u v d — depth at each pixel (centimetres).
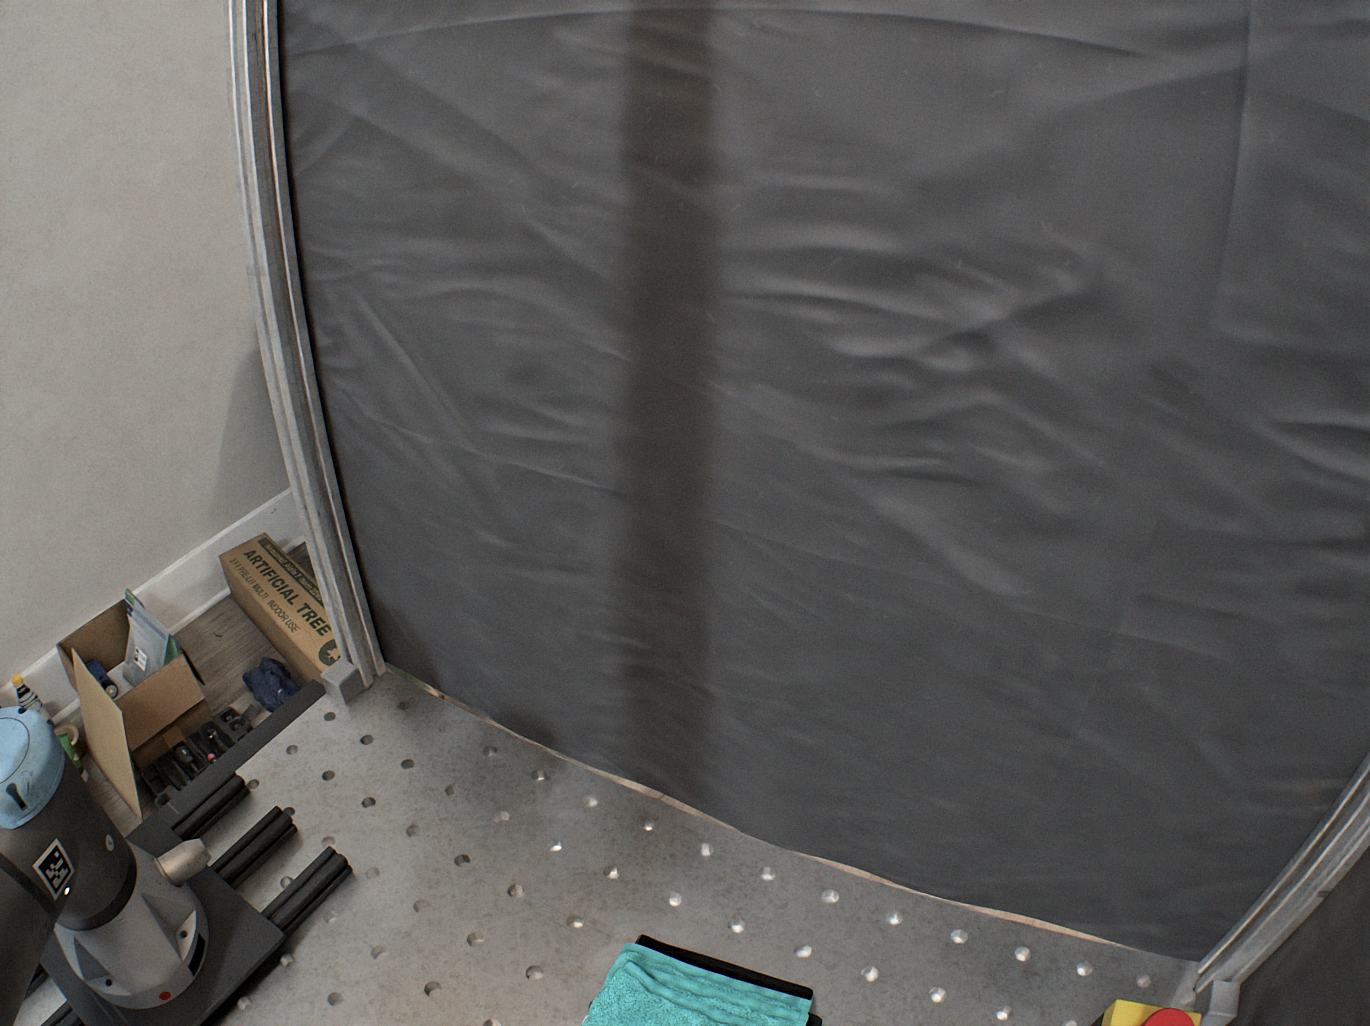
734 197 37.5
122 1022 35.0
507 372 49.1
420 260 48.6
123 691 151.2
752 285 39.1
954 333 35.5
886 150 32.9
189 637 182.3
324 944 47.3
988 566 39.8
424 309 50.3
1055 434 35.1
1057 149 29.5
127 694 136.0
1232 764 37.1
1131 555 35.7
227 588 198.7
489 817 59.4
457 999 45.1
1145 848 42.6
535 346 47.1
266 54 45.0
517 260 44.9
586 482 50.2
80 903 33.4
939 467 38.9
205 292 174.6
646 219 40.4
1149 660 37.6
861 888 54.1
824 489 42.1
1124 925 46.0
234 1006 41.1
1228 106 24.9
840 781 51.8
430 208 46.3
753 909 52.8
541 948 49.4
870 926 51.1
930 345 36.3
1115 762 41.3
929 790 48.5
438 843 56.8
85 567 156.6
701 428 44.5
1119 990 43.4
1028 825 46.2
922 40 29.9
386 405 56.6
